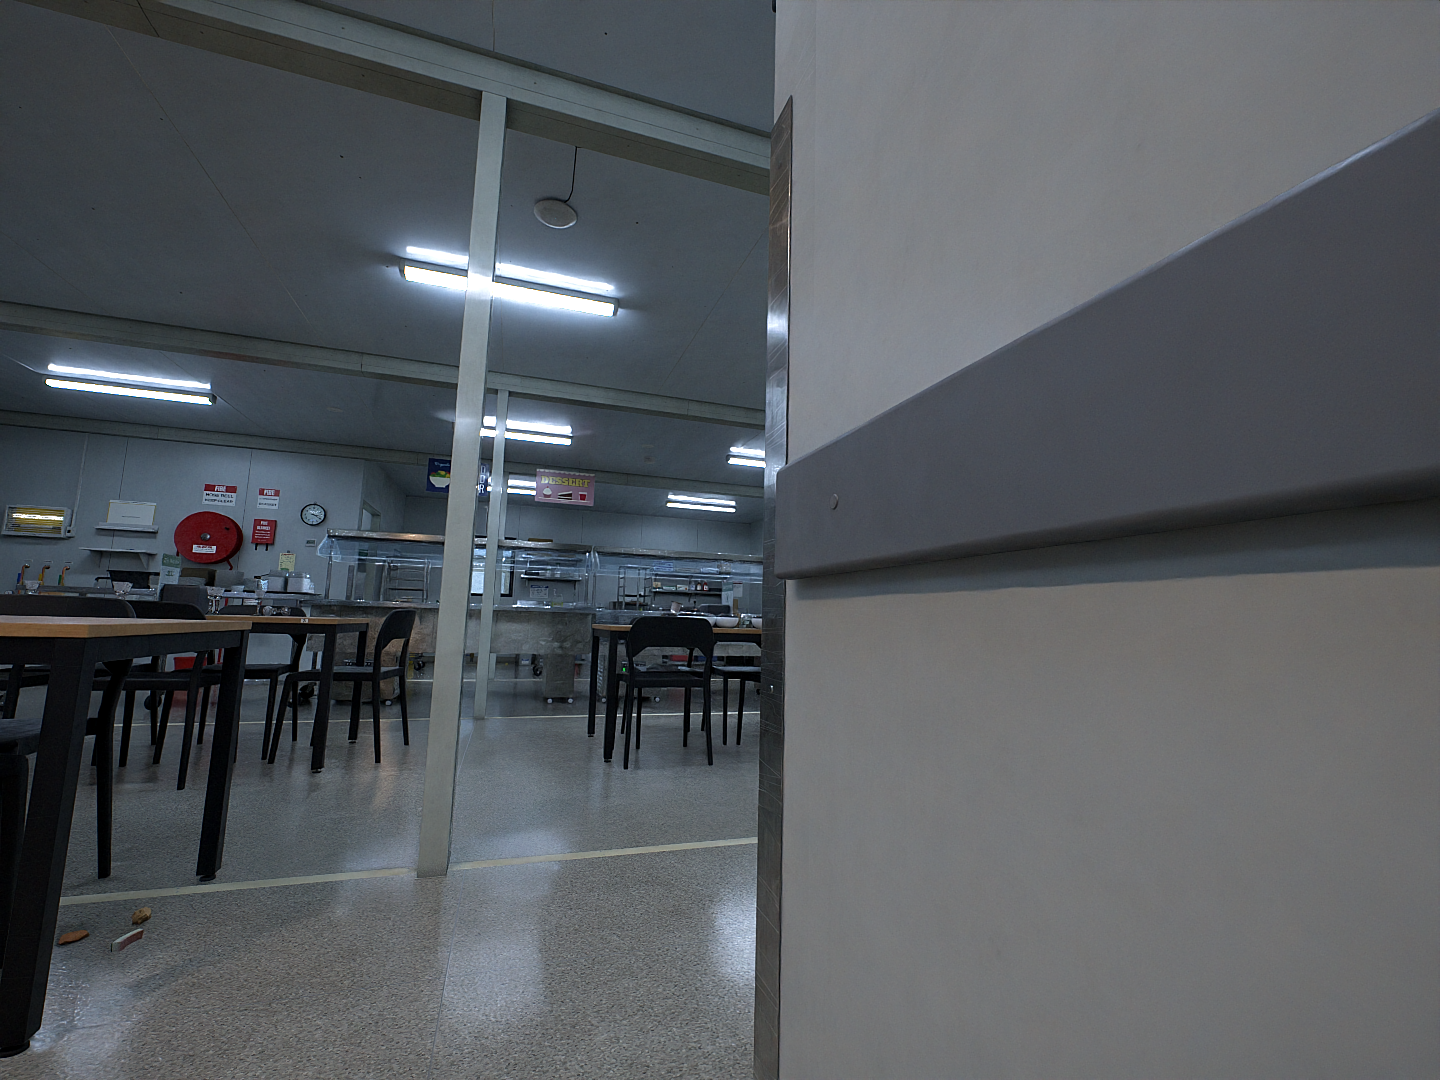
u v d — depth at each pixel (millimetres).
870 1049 402
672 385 5128
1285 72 213
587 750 3659
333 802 2526
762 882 574
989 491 302
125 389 5430
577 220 3034
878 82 474
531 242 3224
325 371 4685
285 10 1965
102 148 2645
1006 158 338
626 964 1400
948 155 387
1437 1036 164
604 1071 1067
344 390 5458
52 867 1107
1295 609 200
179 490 6748
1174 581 237
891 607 413
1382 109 188
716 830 2317
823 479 467
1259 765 207
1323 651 193
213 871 1769
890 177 449
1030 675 300
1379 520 182
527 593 10661
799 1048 492
